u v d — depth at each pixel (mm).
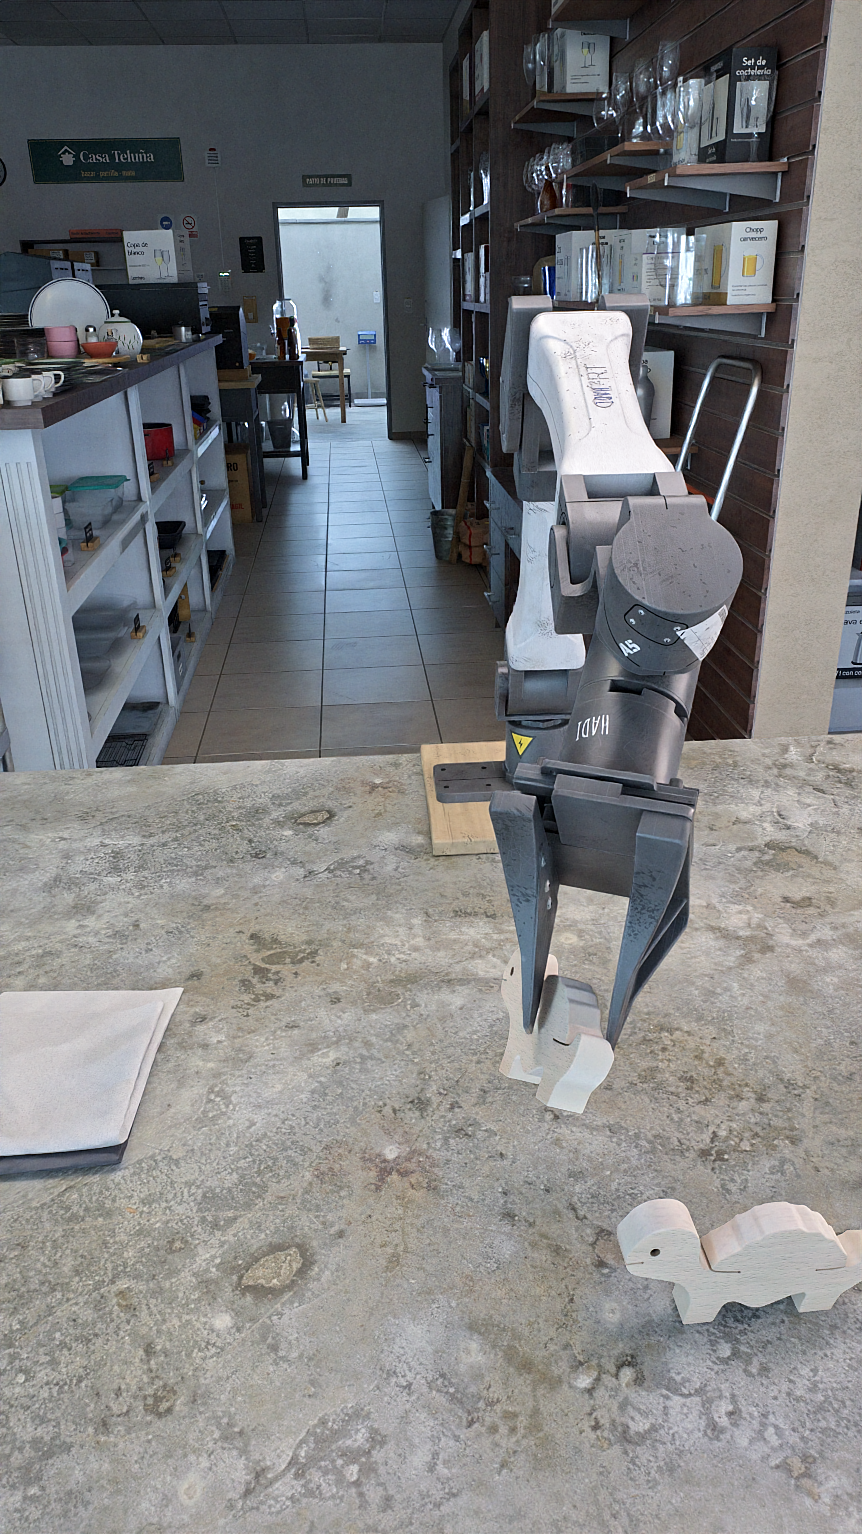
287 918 851
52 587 2299
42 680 2381
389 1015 735
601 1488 444
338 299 13342
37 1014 734
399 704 3838
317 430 11259
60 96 9046
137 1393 487
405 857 938
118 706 2831
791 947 799
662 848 447
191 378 5419
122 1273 546
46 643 2347
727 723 2929
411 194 9572
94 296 3578
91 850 962
